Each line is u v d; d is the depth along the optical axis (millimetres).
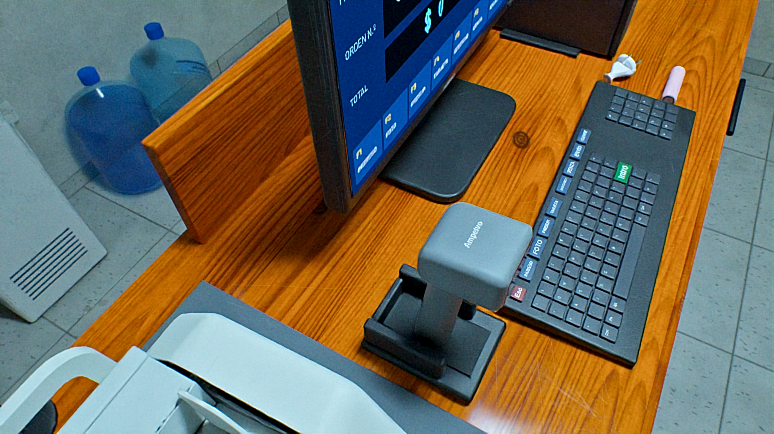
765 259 1755
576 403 535
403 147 748
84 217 1938
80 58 1835
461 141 752
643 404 532
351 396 342
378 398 539
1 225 1442
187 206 614
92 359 341
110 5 1860
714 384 1499
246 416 362
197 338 367
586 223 648
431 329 529
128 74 2029
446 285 421
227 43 2433
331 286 627
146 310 613
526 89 846
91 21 1820
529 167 740
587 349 570
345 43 433
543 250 627
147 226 1904
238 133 646
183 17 2158
